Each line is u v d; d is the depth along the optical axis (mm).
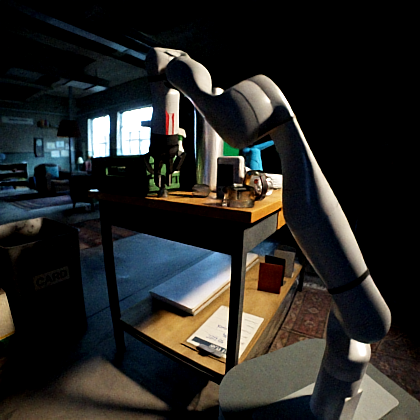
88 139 8377
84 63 4686
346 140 4015
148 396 819
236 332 642
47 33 3193
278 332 1200
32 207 4372
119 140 7524
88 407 748
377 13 2347
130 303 1452
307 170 344
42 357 951
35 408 719
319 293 1575
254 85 327
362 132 3900
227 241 614
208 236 643
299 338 1145
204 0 2974
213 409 775
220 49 4741
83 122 8403
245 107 320
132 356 1021
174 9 3260
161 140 603
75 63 4878
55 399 762
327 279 372
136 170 724
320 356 660
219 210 570
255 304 1133
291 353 681
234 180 695
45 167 5973
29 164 7393
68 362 944
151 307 1093
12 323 797
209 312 1069
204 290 1161
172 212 699
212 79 5314
